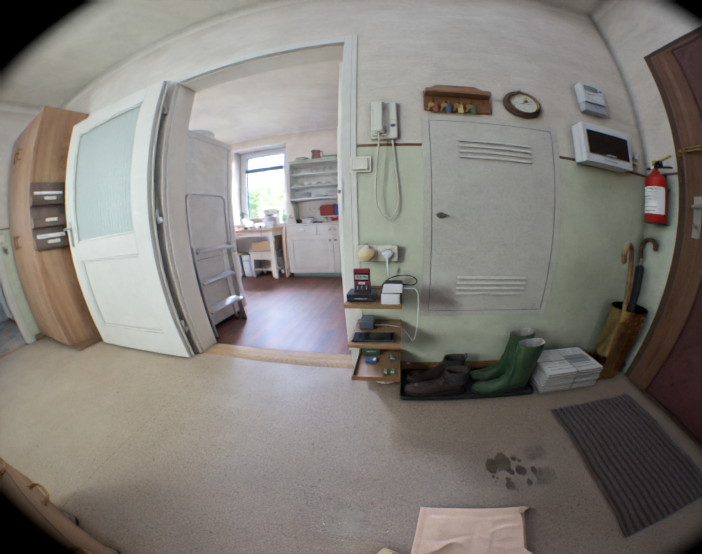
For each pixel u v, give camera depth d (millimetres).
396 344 858
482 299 1023
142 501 268
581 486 378
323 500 446
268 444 665
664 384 613
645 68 363
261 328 1676
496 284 995
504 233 919
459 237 941
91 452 364
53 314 866
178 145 932
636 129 652
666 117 457
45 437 293
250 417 798
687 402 454
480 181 856
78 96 628
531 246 927
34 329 963
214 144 1371
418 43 622
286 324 1760
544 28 474
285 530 315
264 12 510
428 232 945
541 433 665
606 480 360
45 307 863
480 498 430
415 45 629
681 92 290
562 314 1023
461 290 1016
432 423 800
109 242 946
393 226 948
